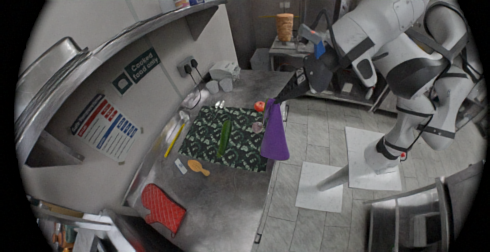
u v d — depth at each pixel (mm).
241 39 1503
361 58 143
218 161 557
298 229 931
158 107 627
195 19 638
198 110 789
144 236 324
